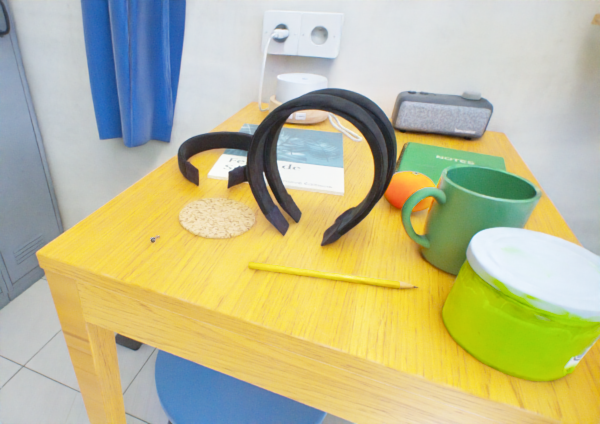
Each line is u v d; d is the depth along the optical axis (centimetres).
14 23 114.4
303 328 32.0
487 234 30.7
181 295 35.1
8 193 124.7
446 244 37.1
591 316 23.9
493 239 30.2
